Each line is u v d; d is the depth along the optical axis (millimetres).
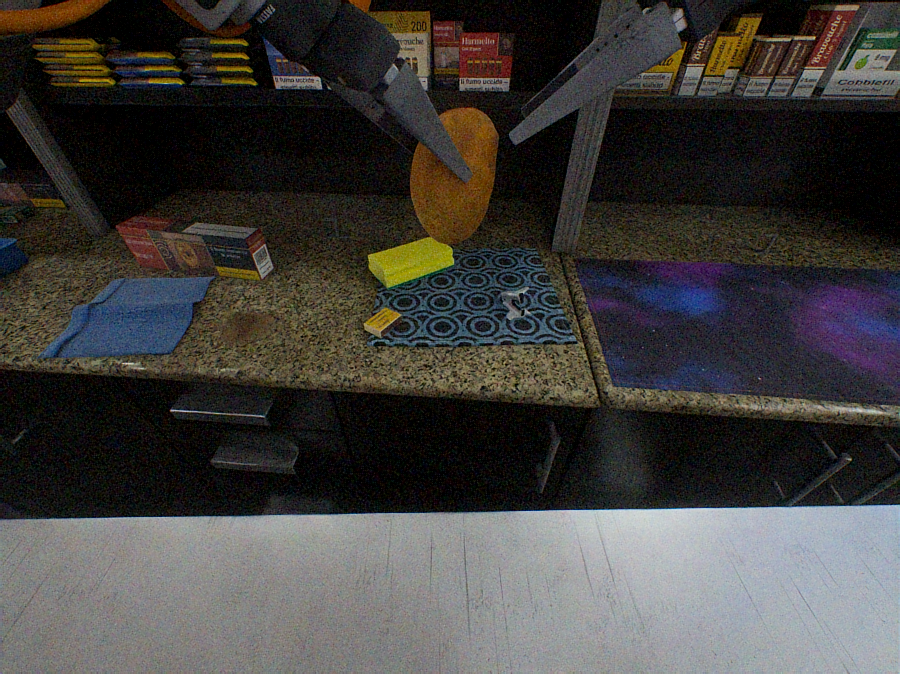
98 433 747
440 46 698
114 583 322
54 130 772
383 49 204
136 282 730
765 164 930
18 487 967
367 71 206
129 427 721
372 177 1033
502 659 284
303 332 620
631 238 864
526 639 292
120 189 920
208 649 289
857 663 281
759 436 579
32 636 295
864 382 533
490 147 308
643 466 660
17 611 307
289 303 681
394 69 214
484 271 752
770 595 314
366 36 205
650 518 361
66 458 833
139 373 567
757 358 570
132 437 746
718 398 513
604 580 322
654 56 212
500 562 333
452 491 779
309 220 943
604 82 231
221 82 714
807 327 623
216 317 651
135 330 623
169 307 646
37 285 728
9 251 754
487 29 805
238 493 876
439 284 718
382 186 1047
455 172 297
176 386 622
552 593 315
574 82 238
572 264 779
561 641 291
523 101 683
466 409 596
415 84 226
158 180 1028
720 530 352
